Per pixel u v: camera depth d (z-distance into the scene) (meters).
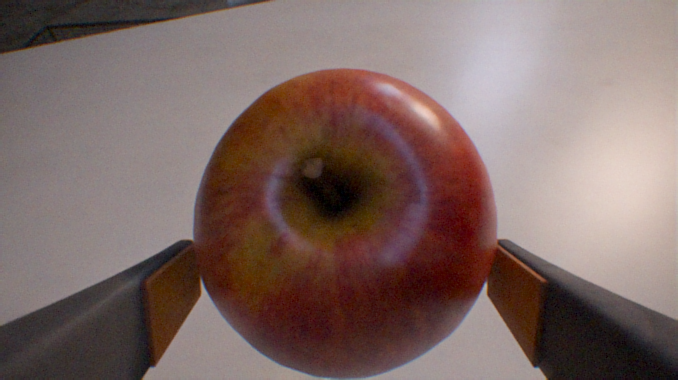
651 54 0.507
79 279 0.310
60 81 0.519
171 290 0.083
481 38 0.551
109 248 0.329
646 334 0.051
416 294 0.071
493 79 0.479
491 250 0.081
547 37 0.547
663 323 0.054
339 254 0.071
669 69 0.482
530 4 0.622
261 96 0.087
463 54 0.523
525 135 0.406
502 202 0.347
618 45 0.526
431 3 0.637
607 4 0.614
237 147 0.079
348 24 0.596
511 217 0.335
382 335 0.072
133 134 0.434
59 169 0.400
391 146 0.075
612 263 0.301
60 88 0.507
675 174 0.361
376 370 0.080
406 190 0.073
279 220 0.073
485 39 0.549
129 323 0.069
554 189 0.354
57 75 0.530
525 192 0.353
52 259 0.324
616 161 0.376
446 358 0.258
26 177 0.393
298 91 0.080
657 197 0.343
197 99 0.475
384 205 0.074
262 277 0.072
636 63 0.493
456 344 0.264
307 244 0.072
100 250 0.328
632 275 0.293
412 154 0.074
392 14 0.614
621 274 0.294
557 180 0.362
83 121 0.455
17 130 0.449
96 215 0.355
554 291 0.070
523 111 0.434
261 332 0.076
